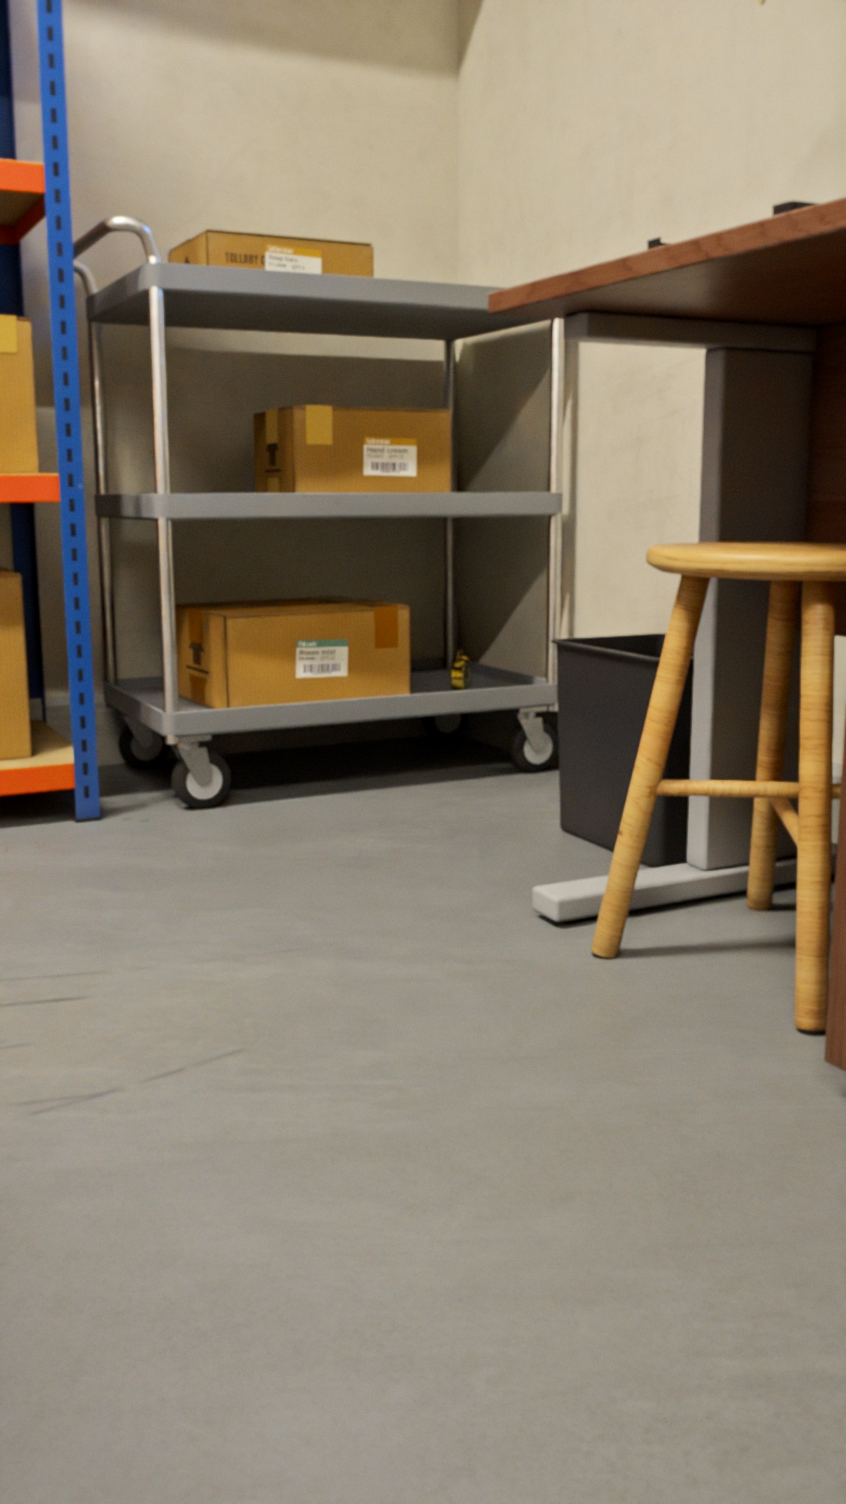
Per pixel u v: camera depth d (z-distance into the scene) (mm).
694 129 2066
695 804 1725
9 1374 800
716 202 2036
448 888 1793
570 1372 802
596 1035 1305
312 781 2461
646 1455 731
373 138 2653
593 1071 1224
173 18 2445
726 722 1696
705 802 1707
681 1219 973
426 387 2796
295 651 2324
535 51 2446
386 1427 755
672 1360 813
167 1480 713
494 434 2706
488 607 2792
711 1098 1168
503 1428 754
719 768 1704
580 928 1627
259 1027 1328
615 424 2327
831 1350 821
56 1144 1088
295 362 2661
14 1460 728
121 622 2595
